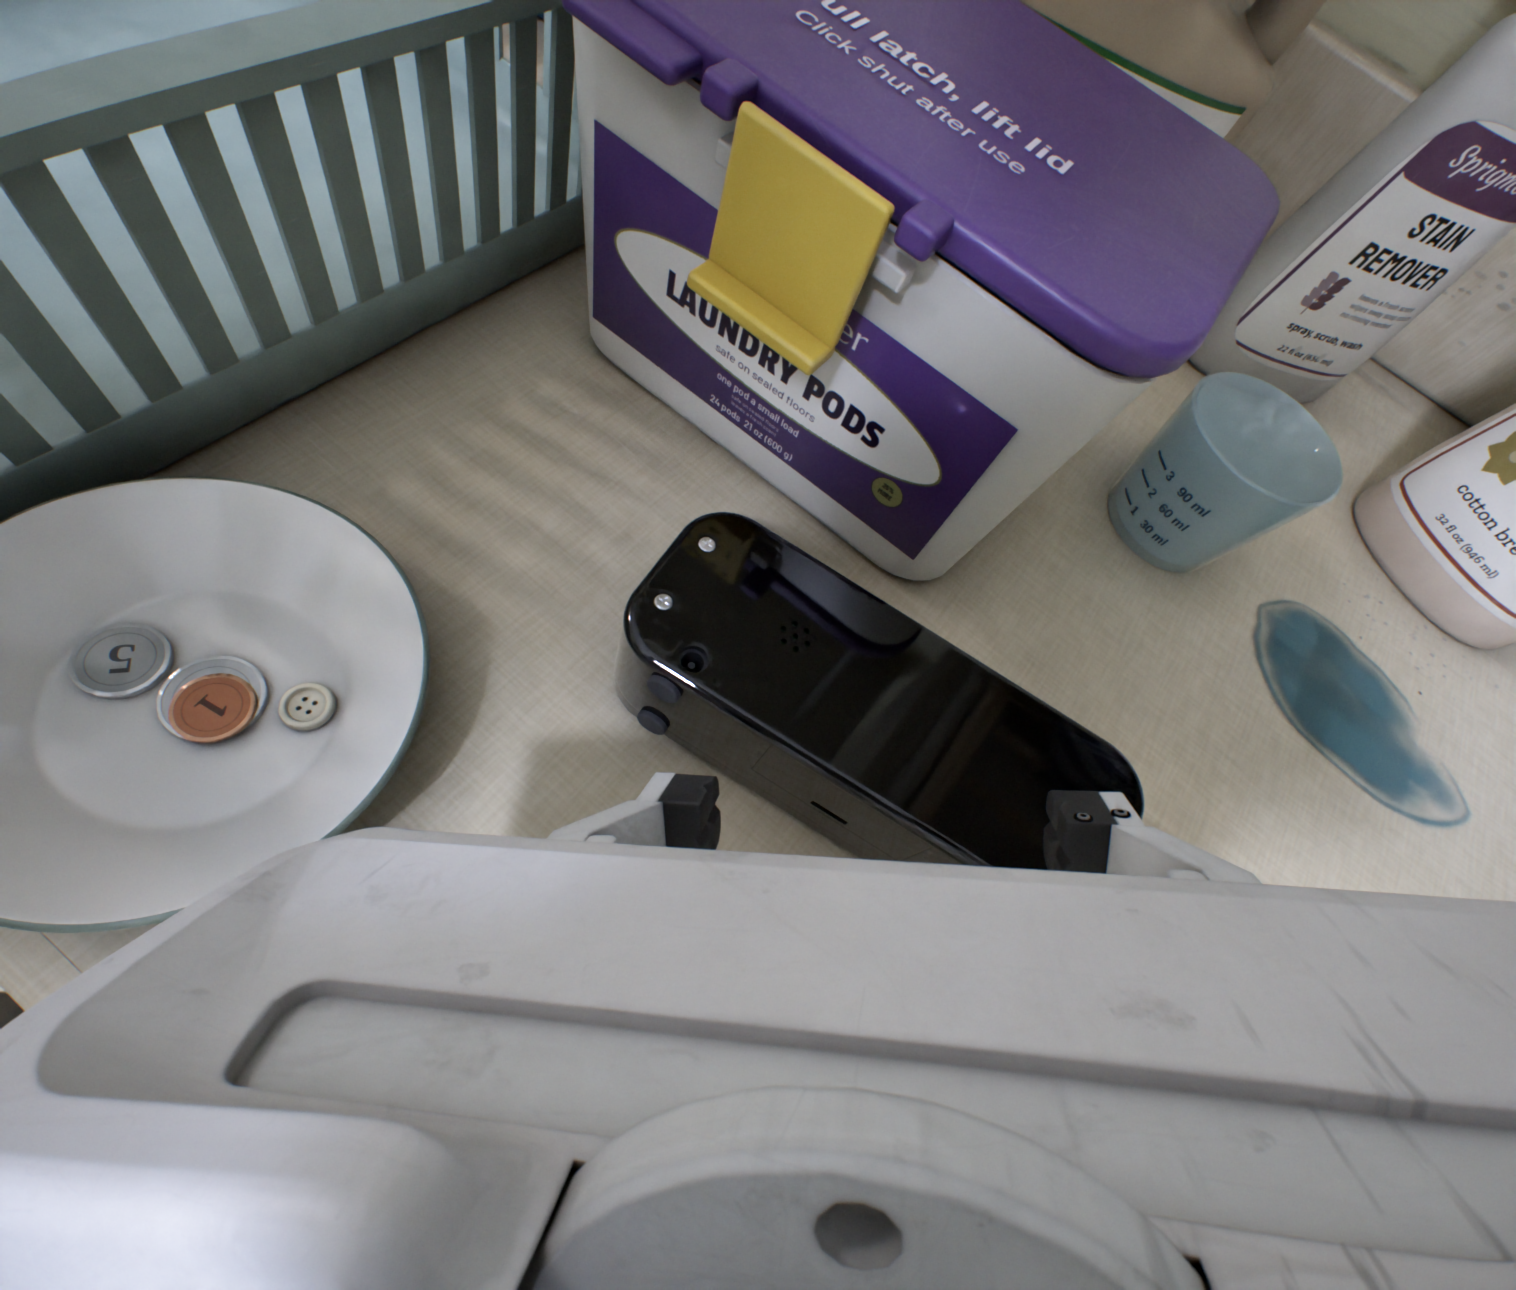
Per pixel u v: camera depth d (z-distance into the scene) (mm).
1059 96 205
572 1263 59
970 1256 51
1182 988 84
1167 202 194
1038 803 201
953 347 189
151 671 188
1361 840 279
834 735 194
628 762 220
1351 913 96
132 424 202
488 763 209
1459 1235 60
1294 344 365
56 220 159
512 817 204
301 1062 82
